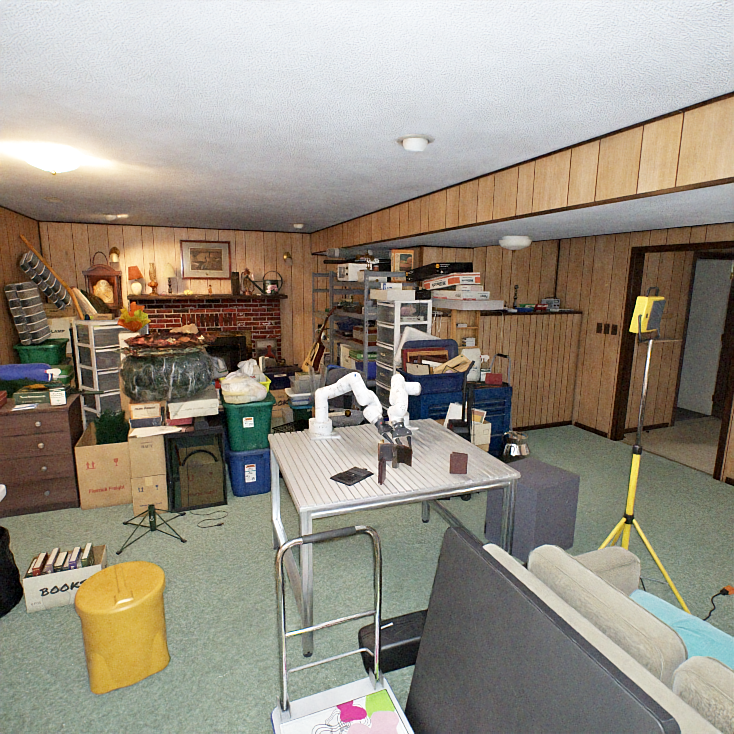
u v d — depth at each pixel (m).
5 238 4.663
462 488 2.280
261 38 1.344
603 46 1.364
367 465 2.457
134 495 3.359
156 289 6.421
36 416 3.300
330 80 1.627
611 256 5.050
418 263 5.131
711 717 1.065
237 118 2.025
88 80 1.639
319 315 6.621
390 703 1.758
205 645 2.219
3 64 1.515
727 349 5.922
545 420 5.560
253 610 2.460
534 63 1.479
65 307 5.477
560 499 2.914
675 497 3.805
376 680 1.830
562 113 1.918
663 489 3.951
